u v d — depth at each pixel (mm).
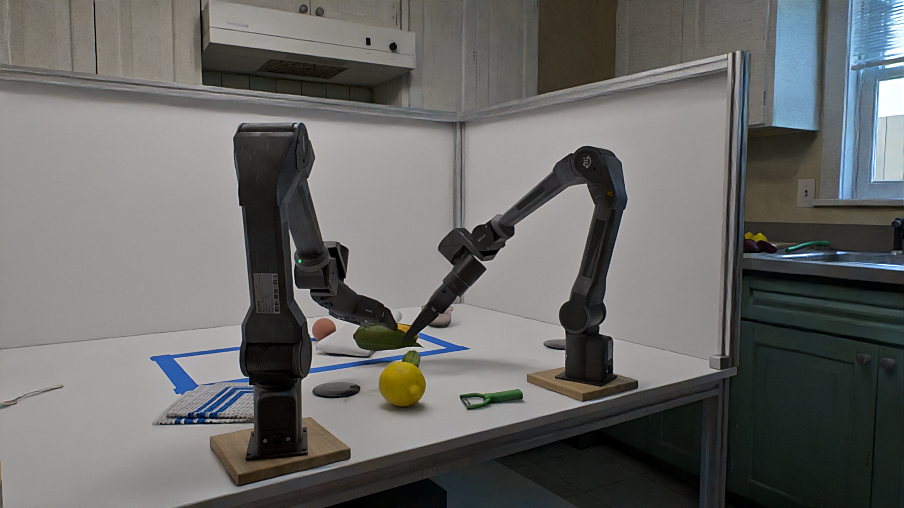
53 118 1487
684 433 2250
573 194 1706
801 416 1868
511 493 1803
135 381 1194
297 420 835
